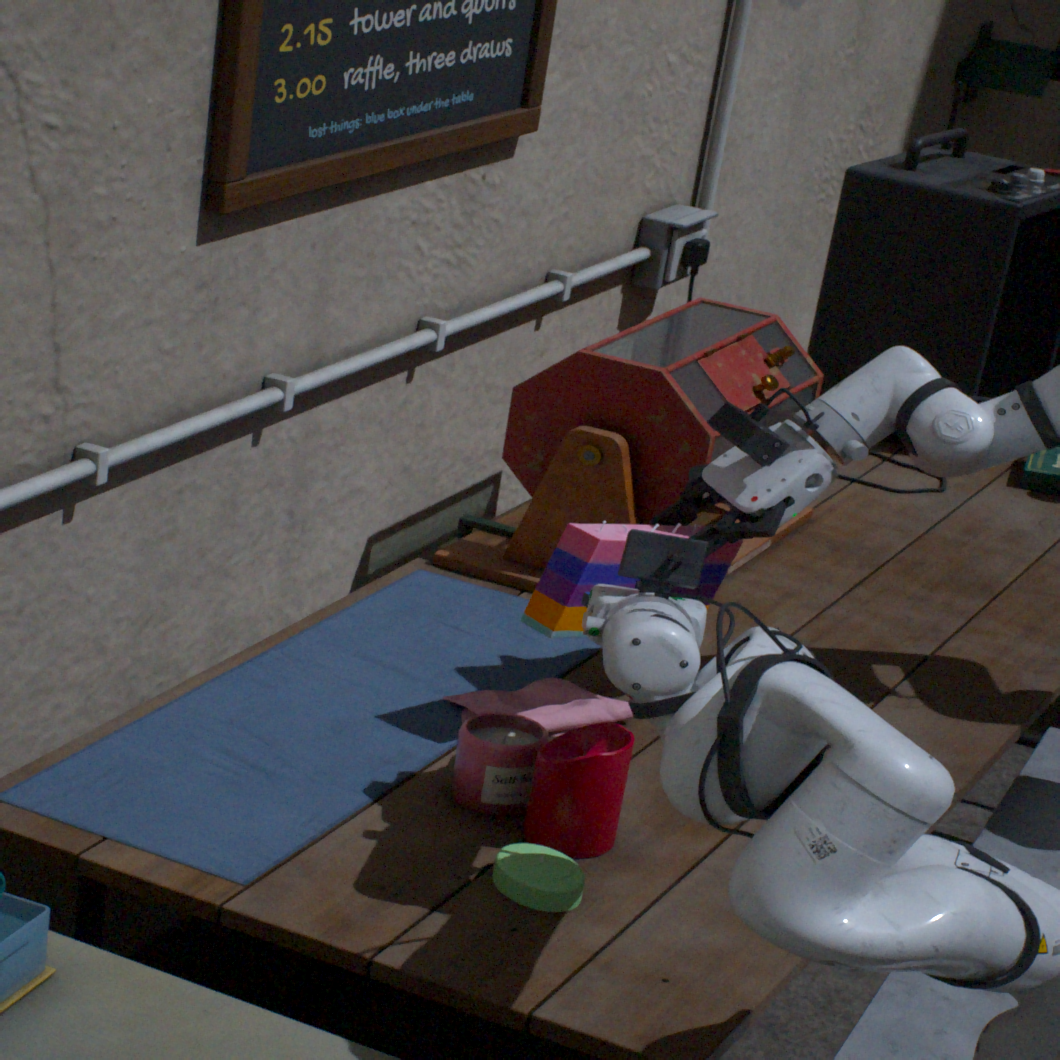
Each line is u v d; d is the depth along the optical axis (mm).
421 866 2160
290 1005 3135
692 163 3367
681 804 1735
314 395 2659
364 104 2520
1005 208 3241
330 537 2802
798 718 1699
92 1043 1850
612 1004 1981
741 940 2099
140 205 2255
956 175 3361
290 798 2252
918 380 2403
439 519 3040
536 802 2199
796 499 2403
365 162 2542
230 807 2223
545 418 2777
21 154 2077
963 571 2996
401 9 2522
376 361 2700
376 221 2650
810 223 3869
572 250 3118
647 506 2757
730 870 2215
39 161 2102
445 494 3031
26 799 2196
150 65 2196
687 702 1874
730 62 3320
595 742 2225
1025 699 2649
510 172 2892
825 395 2429
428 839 2208
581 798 2174
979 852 1881
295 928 2039
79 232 2186
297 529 2726
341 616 2659
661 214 3288
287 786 2274
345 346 2683
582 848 2198
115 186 2211
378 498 2875
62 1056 1830
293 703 2442
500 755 2233
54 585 2340
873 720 1676
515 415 2793
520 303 2974
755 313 2964
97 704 2480
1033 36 4608
